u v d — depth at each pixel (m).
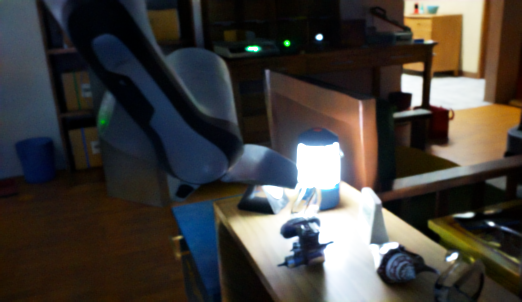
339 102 1.271
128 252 2.266
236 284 1.174
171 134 0.499
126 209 2.751
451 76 6.544
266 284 0.795
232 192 2.914
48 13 3.214
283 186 0.681
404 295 0.730
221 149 0.522
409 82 6.263
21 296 1.959
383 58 3.355
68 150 3.204
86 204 2.852
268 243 0.905
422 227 1.445
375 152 1.207
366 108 1.162
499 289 0.733
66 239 2.428
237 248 1.148
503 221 1.231
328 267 0.815
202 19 3.424
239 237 0.934
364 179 1.221
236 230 0.964
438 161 1.712
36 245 2.382
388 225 0.953
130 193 2.858
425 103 3.582
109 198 2.924
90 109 3.084
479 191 1.398
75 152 3.131
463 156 3.347
